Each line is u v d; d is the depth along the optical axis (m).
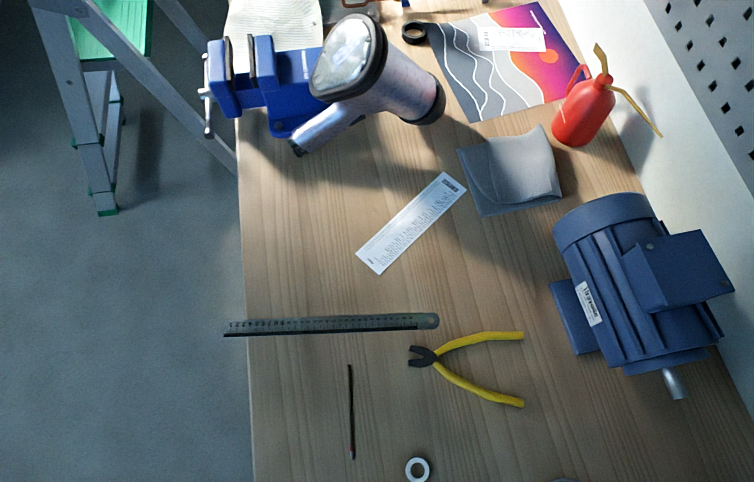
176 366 1.530
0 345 1.555
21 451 1.426
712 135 0.618
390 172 0.777
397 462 0.600
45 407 1.477
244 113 0.825
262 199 0.755
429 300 0.688
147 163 1.848
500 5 0.939
